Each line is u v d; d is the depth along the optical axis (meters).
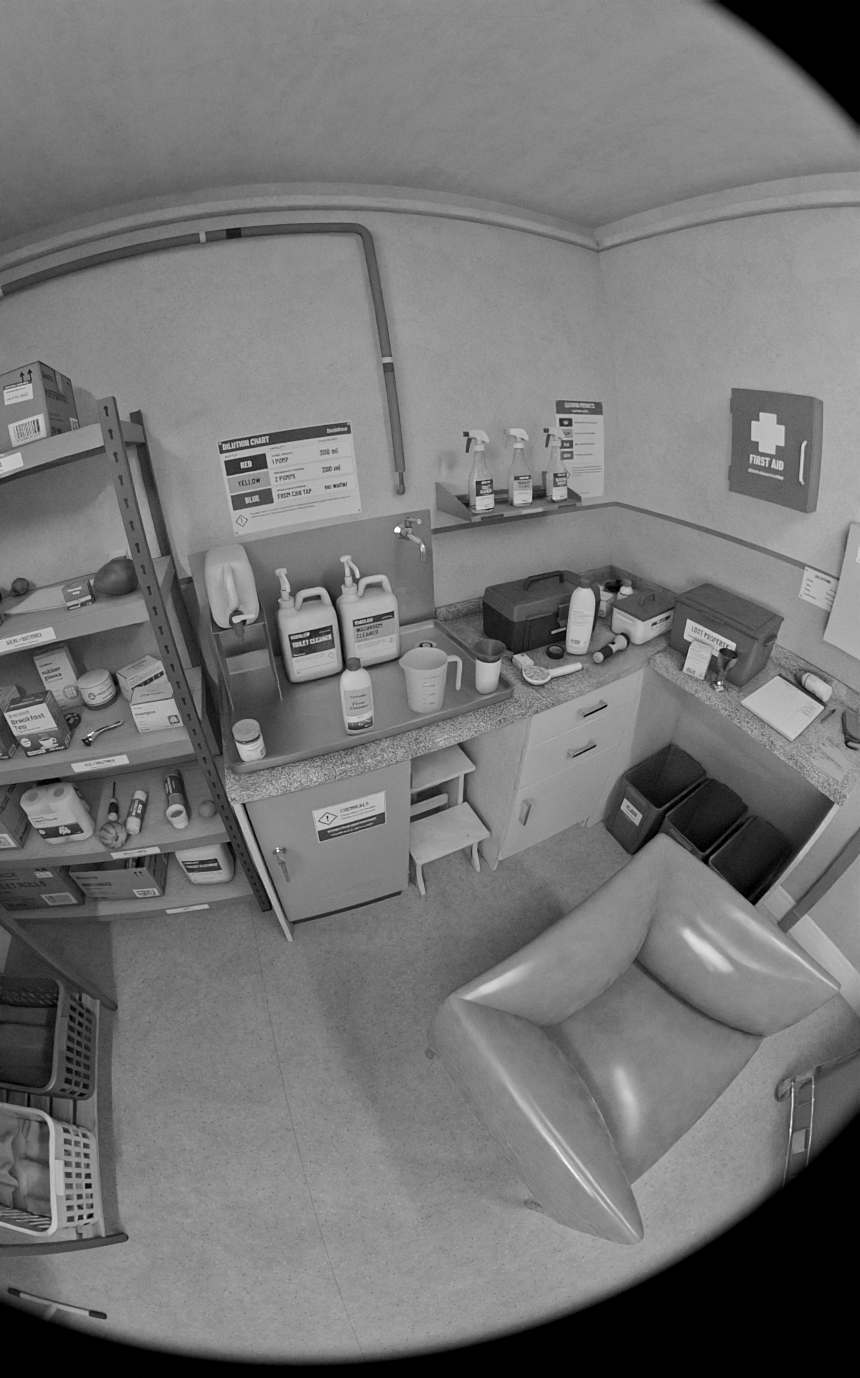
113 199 0.812
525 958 0.621
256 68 0.401
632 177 0.630
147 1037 1.007
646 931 0.638
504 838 1.369
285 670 1.381
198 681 1.378
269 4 0.222
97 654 1.396
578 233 1.083
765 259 0.496
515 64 0.325
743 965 0.404
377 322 1.125
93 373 1.061
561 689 1.108
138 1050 0.956
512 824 1.331
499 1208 0.334
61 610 0.988
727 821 1.088
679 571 1.323
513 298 1.179
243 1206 0.451
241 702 1.316
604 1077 0.428
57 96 0.341
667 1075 0.355
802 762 0.576
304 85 0.470
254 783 1.000
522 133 0.581
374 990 1.136
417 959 1.216
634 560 1.562
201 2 0.197
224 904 1.438
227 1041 1.005
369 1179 0.520
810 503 0.652
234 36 0.298
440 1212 0.373
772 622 0.827
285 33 0.302
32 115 0.366
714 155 0.345
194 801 1.414
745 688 0.870
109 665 1.420
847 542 0.551
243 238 0.980
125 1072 0.870
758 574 0.954
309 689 1.328
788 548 0.812
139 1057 0.931
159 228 0.916
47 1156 0.454
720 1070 0.293
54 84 0.304
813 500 0.654
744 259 0.568
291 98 0.515
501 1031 0.505
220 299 1.050
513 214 1.037
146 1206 0.413
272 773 1.024
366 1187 0.496
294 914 1.331
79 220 0.844
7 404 0.753
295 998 1.146
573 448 1.449
